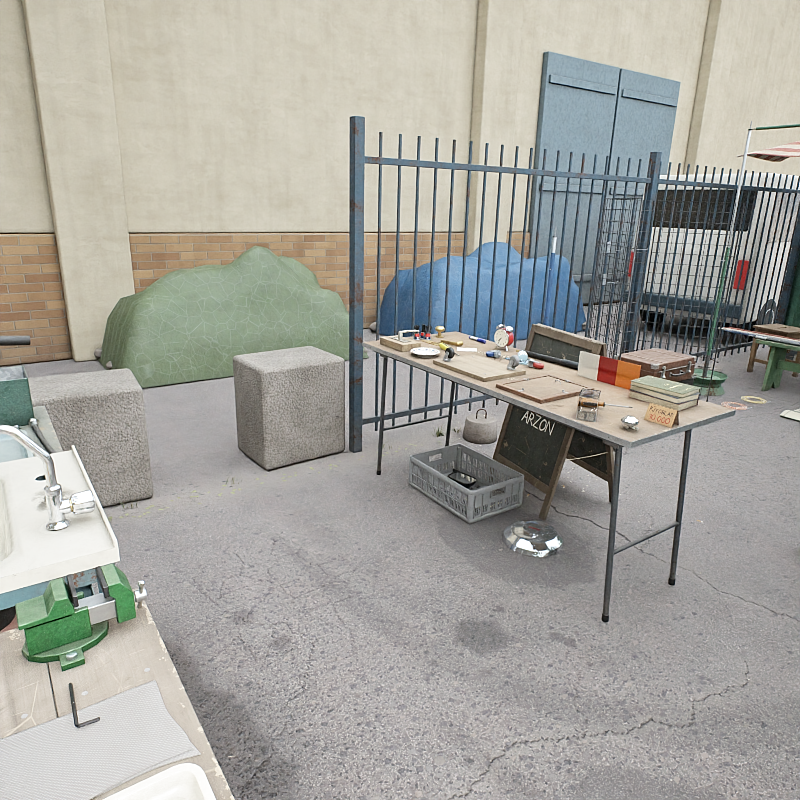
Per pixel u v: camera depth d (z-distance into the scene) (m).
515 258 7.330
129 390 2.804
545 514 2.887
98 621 0.917
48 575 0.984
